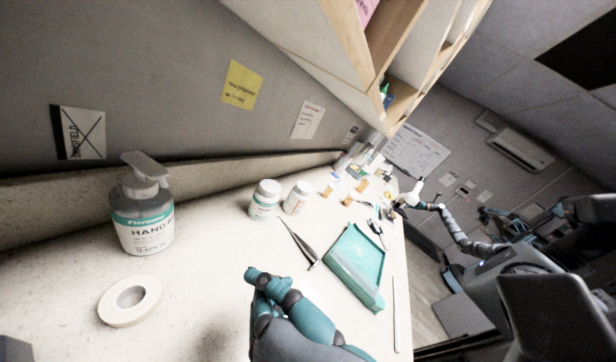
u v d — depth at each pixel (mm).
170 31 162
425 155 2857
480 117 2322
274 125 408
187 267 230
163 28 156
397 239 665
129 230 175
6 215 128
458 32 524
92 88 144
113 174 188
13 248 144
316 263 333
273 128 412
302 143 596
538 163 2024
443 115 2588
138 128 196
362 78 158
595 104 1080
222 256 269
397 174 3193
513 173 2319
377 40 172
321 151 783
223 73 235
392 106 758
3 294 121
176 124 230
